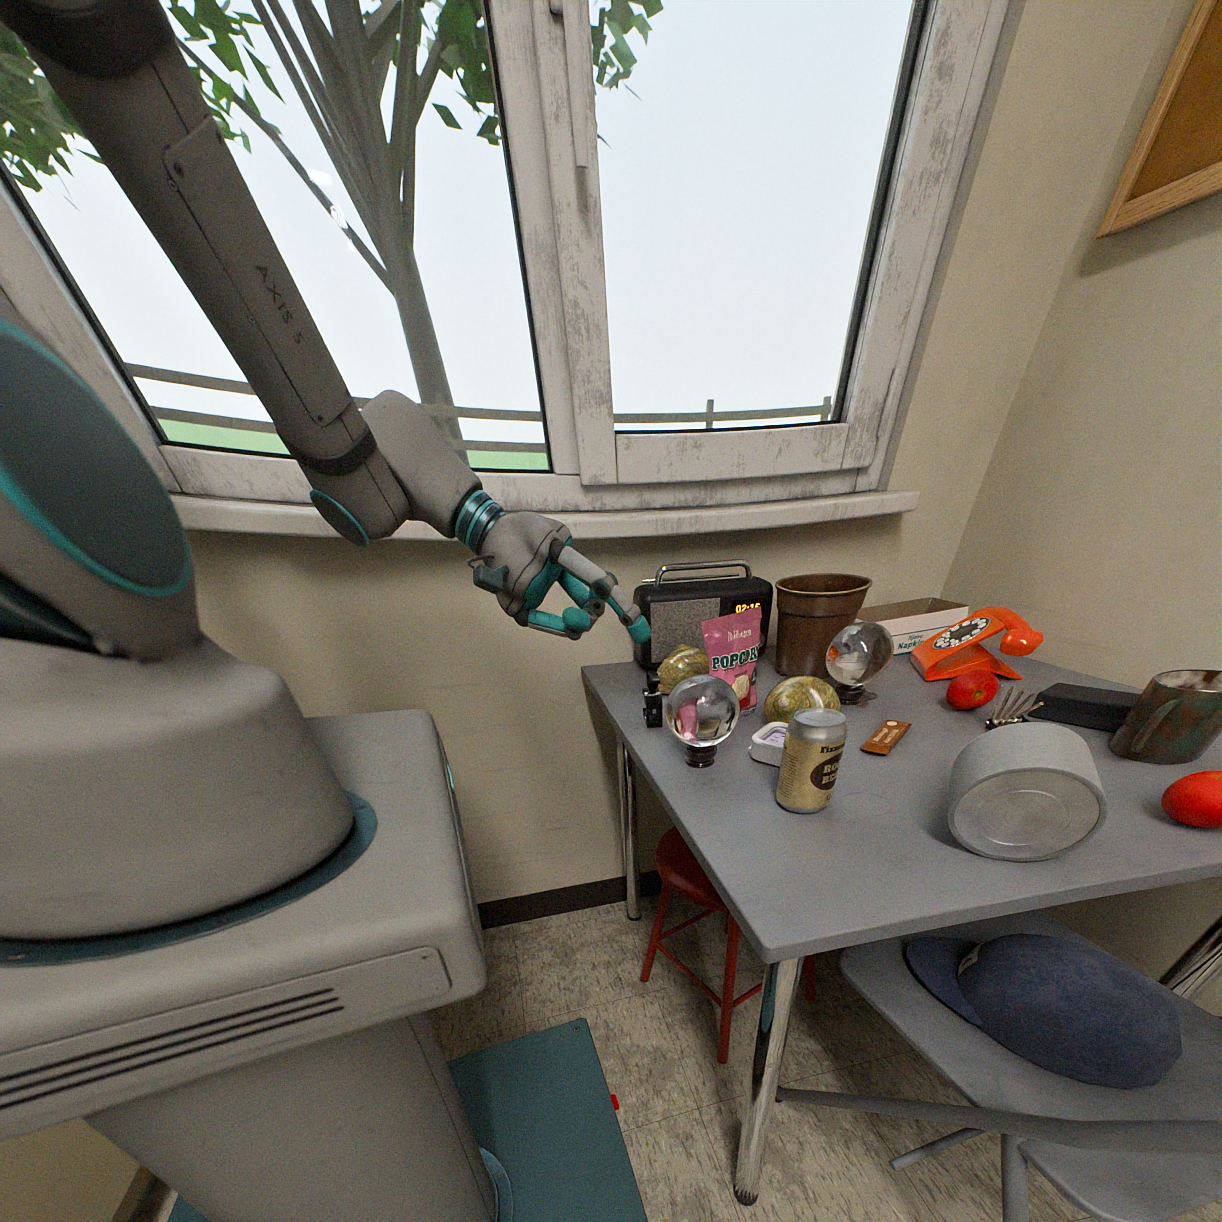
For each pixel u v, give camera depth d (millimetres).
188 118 425
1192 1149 475
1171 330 938
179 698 267
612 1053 1222
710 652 834
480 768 1253
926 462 1152
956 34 896
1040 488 1104
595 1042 1244
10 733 235
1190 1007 800
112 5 392
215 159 438
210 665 292
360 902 307
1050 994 696
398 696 1118
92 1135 880
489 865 1421
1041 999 697
